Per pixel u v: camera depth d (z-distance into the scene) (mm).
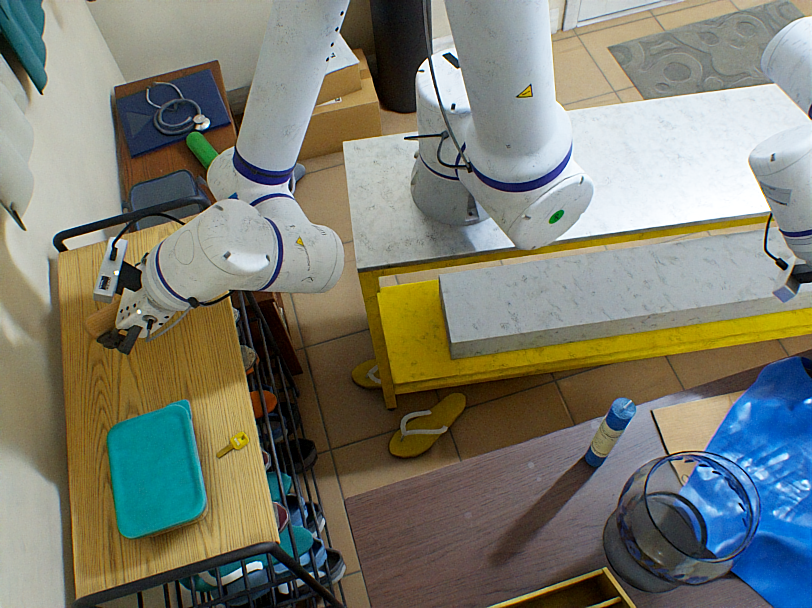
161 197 1655
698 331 1852
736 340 1848
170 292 893
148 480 939
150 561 940
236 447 1013
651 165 1397
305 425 1948
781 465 1012
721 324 1858
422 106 1162
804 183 911
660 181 1375
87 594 923
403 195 1398
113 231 1696
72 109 1640
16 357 1007
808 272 1013
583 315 1785
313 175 2412
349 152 1466
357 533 1011
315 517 1550
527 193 1028
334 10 809
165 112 1959
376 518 1020
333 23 824
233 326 1120
